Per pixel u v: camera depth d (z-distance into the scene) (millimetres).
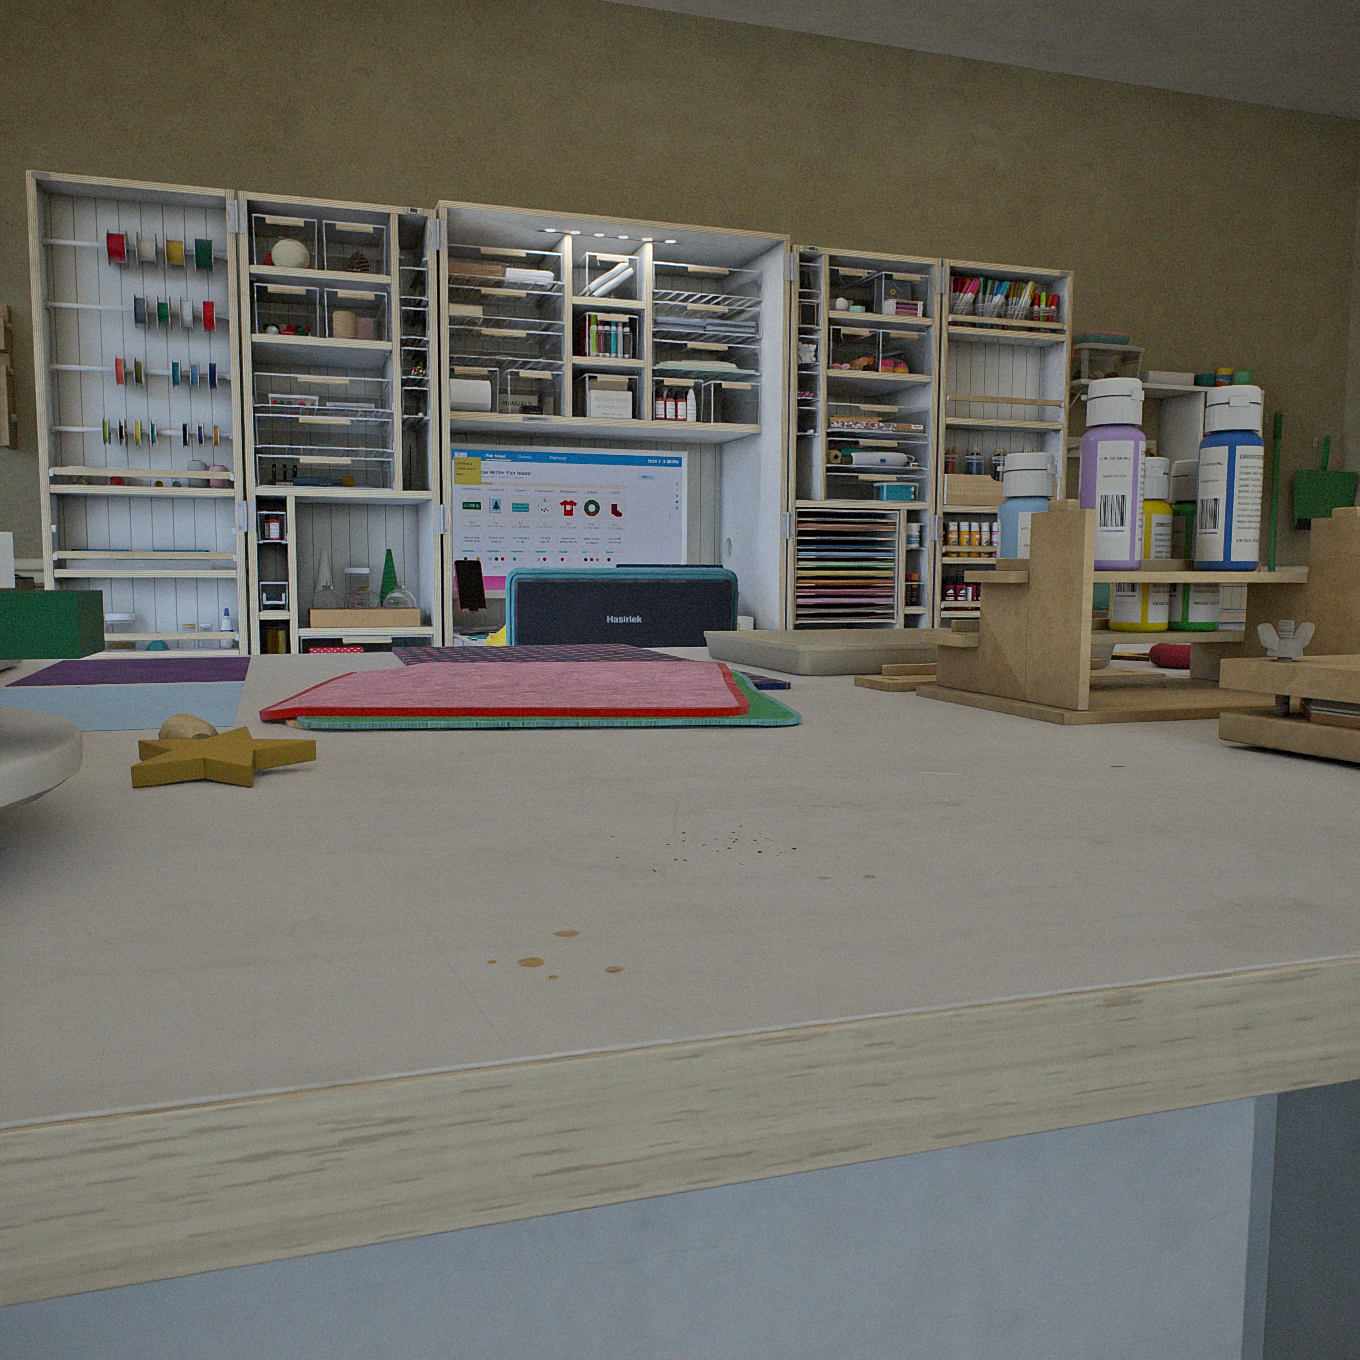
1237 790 406
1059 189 4051
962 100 3907
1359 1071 233
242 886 278
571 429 3318
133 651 2810
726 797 389
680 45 3599
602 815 360
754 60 3676
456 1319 207
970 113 3921
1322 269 4428
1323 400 4487
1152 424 4257
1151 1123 251
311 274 2843
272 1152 169
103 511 2846
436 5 3372
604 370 3311
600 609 2060
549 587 2044
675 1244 219
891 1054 199
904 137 3855
